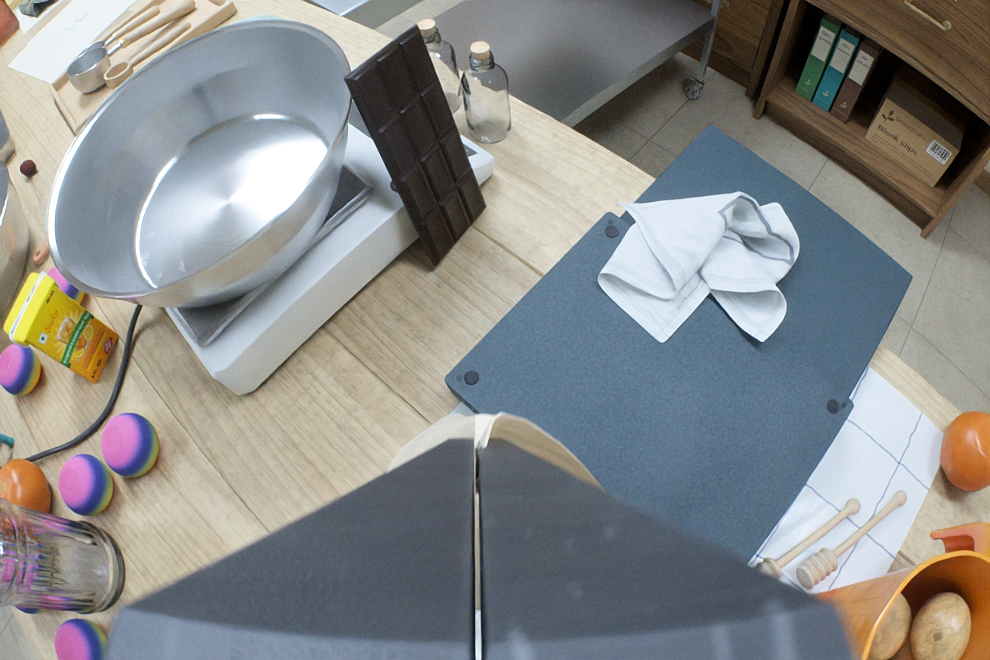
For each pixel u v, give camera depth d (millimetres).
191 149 453
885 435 384
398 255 477
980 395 1201
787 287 421
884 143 1368
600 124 1611
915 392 394
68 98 637
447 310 455
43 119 637
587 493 73
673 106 1624
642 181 487
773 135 1562
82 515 411
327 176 346
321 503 405
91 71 590
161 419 440
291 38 395
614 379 386
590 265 418
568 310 407
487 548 52
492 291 458
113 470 395
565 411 382
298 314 417
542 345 400
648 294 404
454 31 1324
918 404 390
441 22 1344
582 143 508
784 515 371
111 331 463
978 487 326
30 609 350
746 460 356
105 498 395
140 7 679
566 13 1324
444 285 463
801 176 1498
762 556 362
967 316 1289
